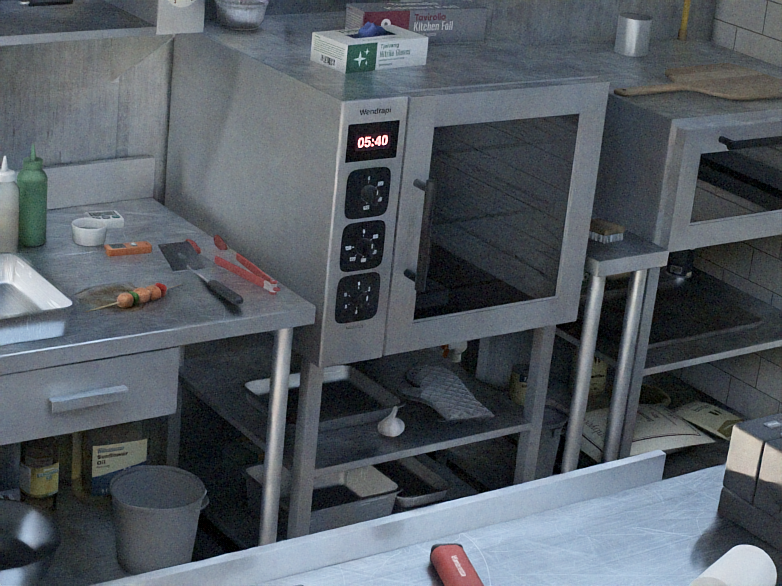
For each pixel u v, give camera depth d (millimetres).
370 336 3744
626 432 4396
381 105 3548
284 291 3655
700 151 4127
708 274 5051
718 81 4439
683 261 4983
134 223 3960
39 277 3438
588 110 3871
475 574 1567
